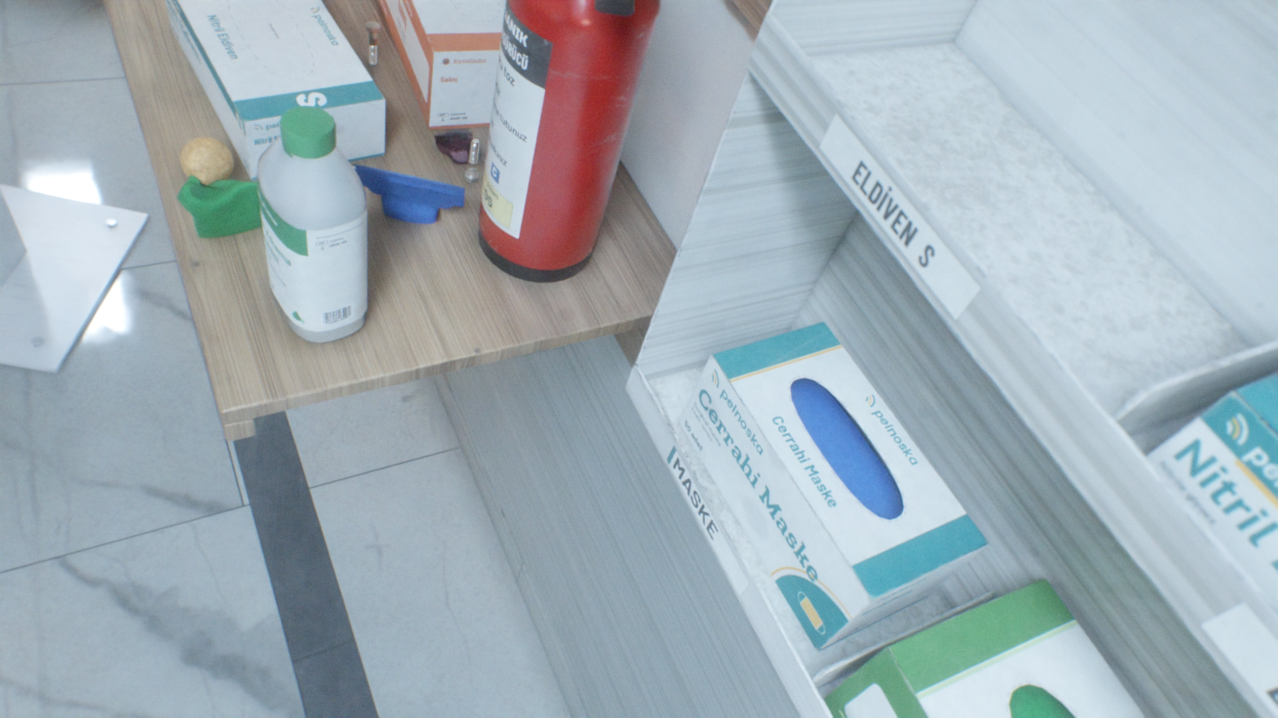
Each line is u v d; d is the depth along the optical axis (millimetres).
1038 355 351
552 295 803
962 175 454
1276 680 299
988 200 446
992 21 507
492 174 742
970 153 467
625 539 1154
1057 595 547
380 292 761
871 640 613
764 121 515
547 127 674
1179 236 442
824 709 546
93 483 1579
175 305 1830
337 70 818
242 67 791
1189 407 371
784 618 607
